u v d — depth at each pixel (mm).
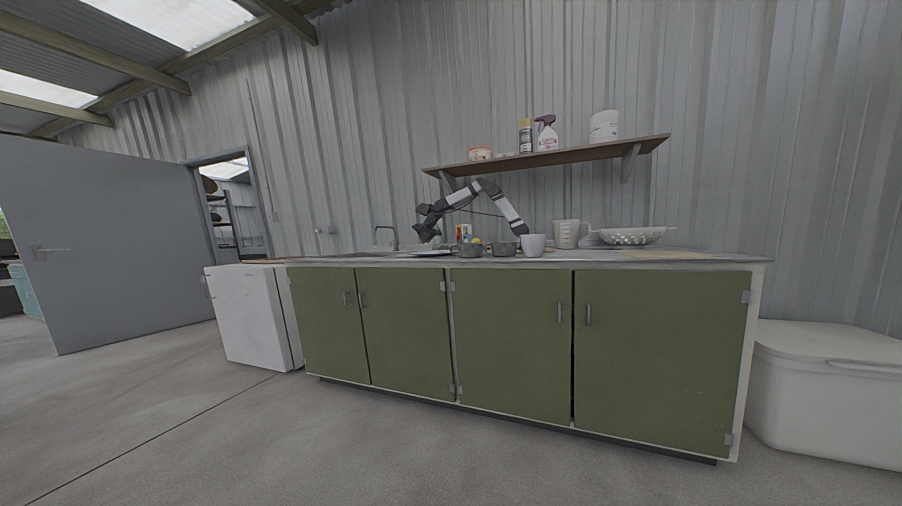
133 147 2543
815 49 931
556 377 784
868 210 958
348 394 1165
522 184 1365
